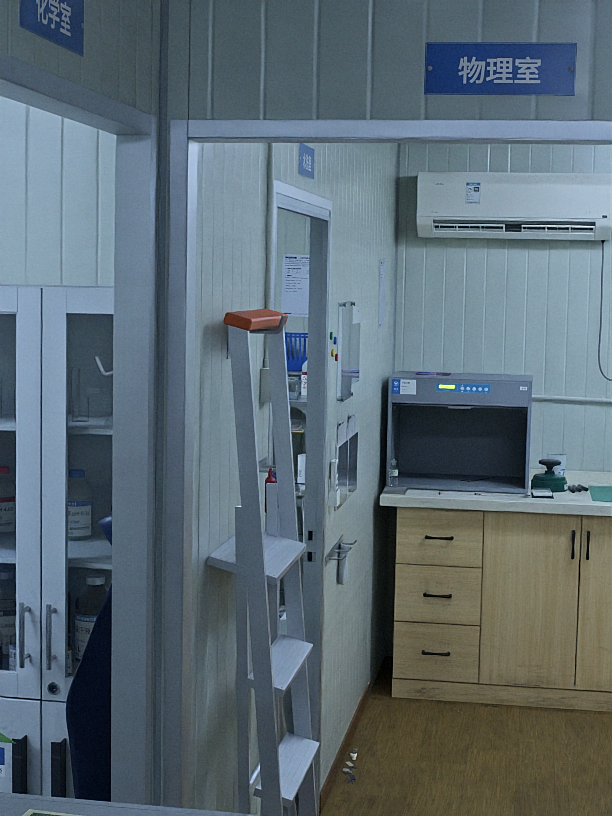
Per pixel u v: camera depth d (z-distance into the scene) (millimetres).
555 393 6518
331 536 4818
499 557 5966
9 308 3110
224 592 3164
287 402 3304
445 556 6005
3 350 3576
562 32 2375
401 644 6071
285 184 3717
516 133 2400
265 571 2948
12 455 3597
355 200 5129
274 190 3569
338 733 5178
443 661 6047
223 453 3105
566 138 2387
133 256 2461
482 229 6354
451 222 6370
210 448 2981
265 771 2974
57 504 3131
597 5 2362
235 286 3168
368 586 5968
